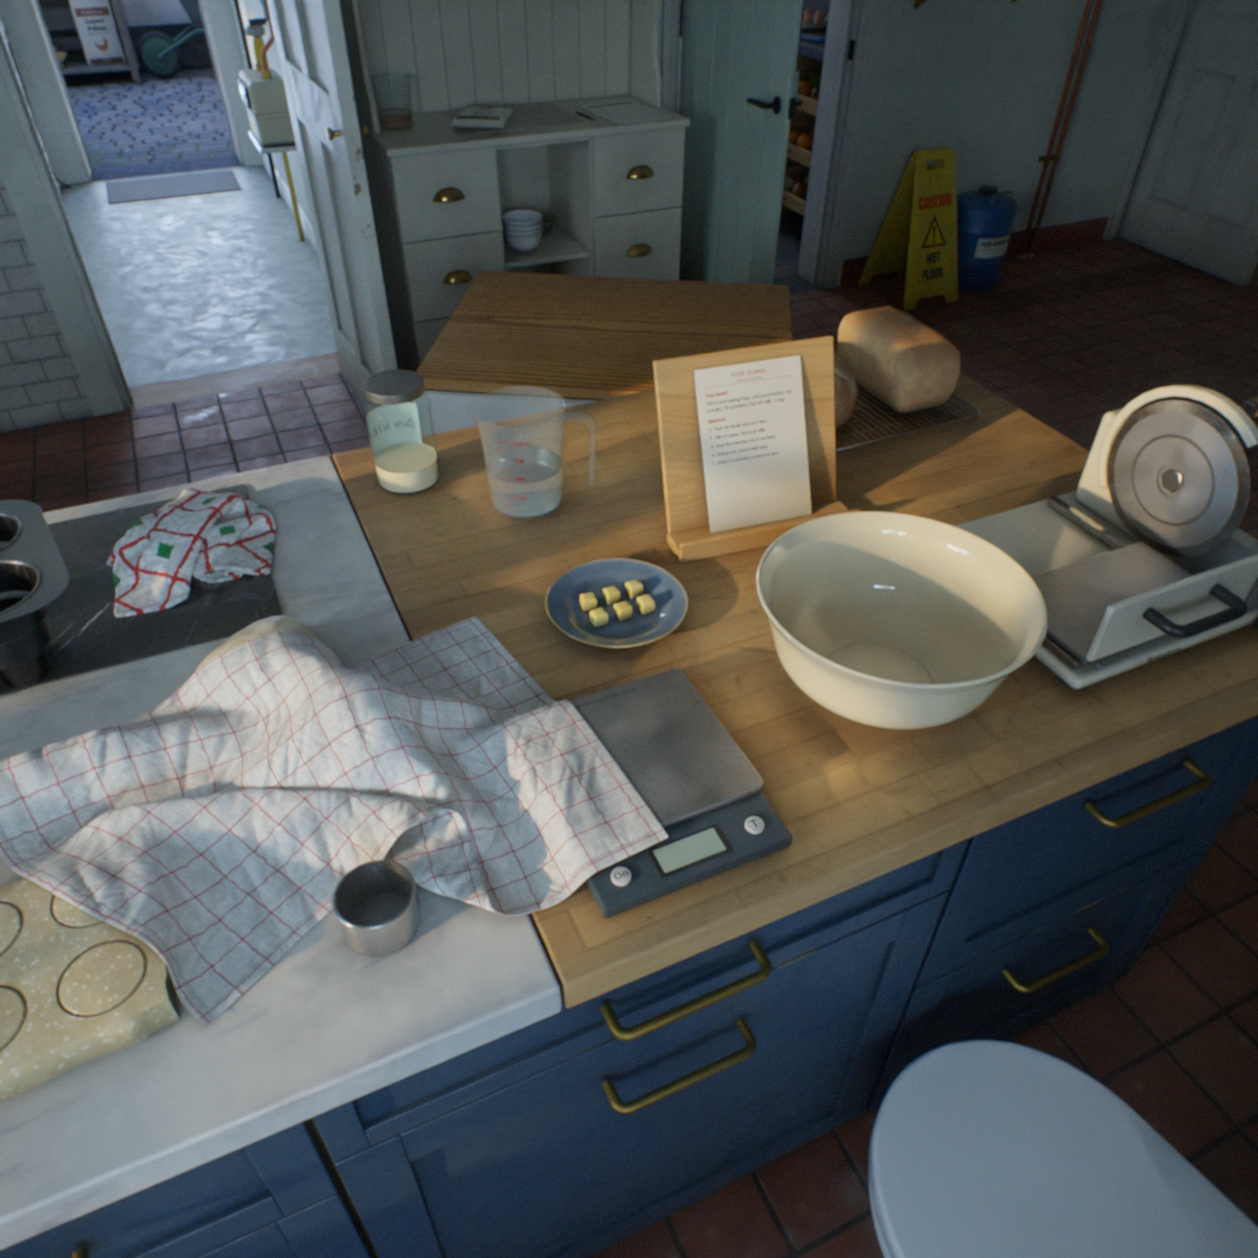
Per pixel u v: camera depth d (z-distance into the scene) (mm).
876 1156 1109
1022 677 1067
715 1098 1168
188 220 5103
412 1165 930
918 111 4084
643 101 3421
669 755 932
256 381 3628
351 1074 722
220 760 935
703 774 914
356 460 1421
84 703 1023
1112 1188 1084
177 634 1107
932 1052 1204
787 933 979
